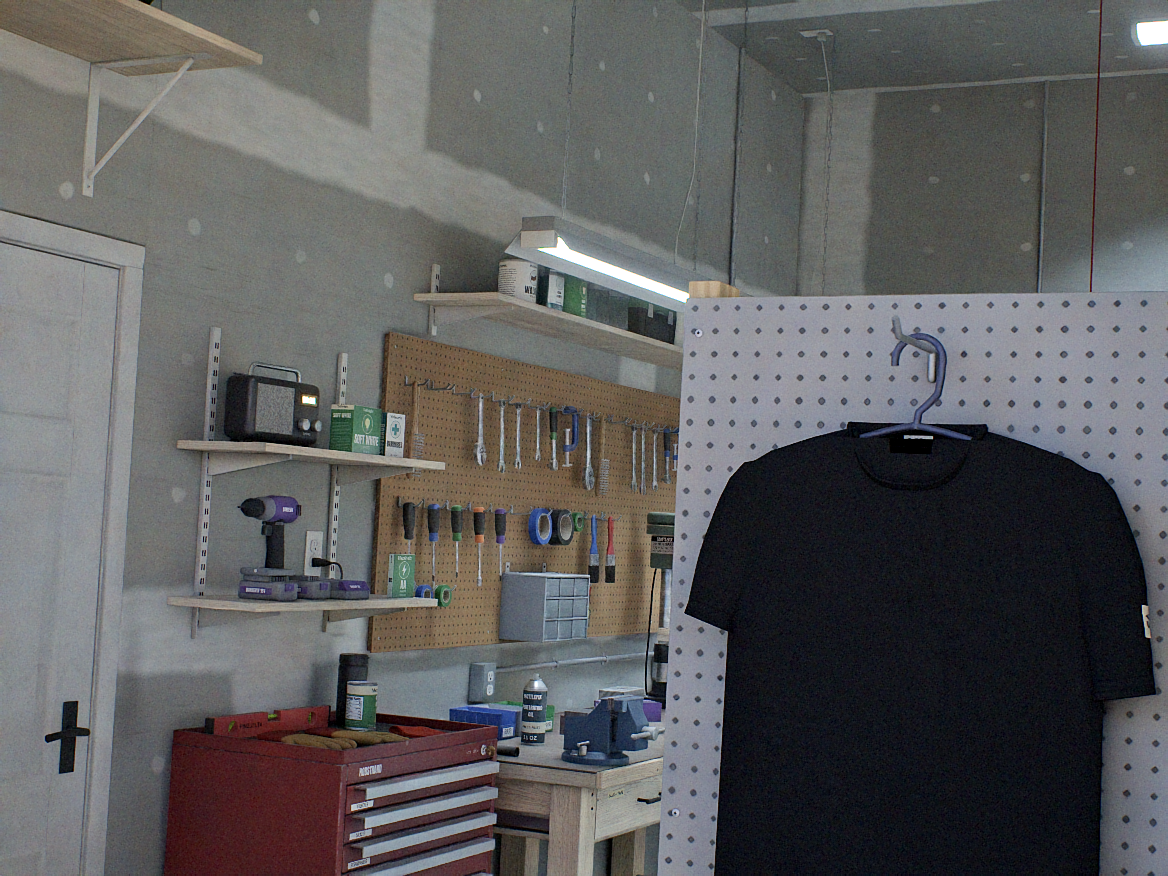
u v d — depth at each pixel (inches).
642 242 241.72
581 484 224.15
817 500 70.15
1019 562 66.40
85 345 144.18
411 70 187.13
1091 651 65.08
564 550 220.24
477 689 200.50
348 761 145.58
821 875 69.01
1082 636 65.41
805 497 70.40
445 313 190.74
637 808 182.55
